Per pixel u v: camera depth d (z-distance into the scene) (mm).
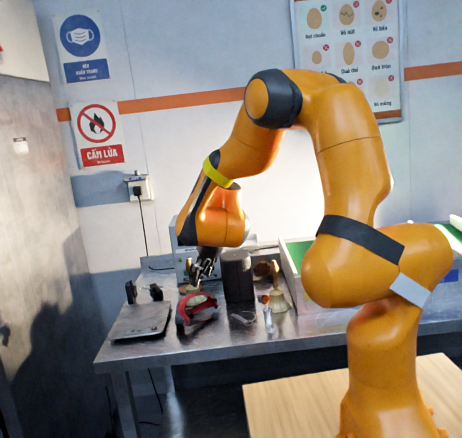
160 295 1476
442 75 1753
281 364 2026
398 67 1728
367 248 608
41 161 1491
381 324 663
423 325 1153
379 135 659
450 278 1261
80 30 1672
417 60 1738
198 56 1710
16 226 1271
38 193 1439
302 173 1829
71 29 1671
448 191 1866
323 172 671
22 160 1356
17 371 1185
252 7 1675
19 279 1253
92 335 1775
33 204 1394
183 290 1530
